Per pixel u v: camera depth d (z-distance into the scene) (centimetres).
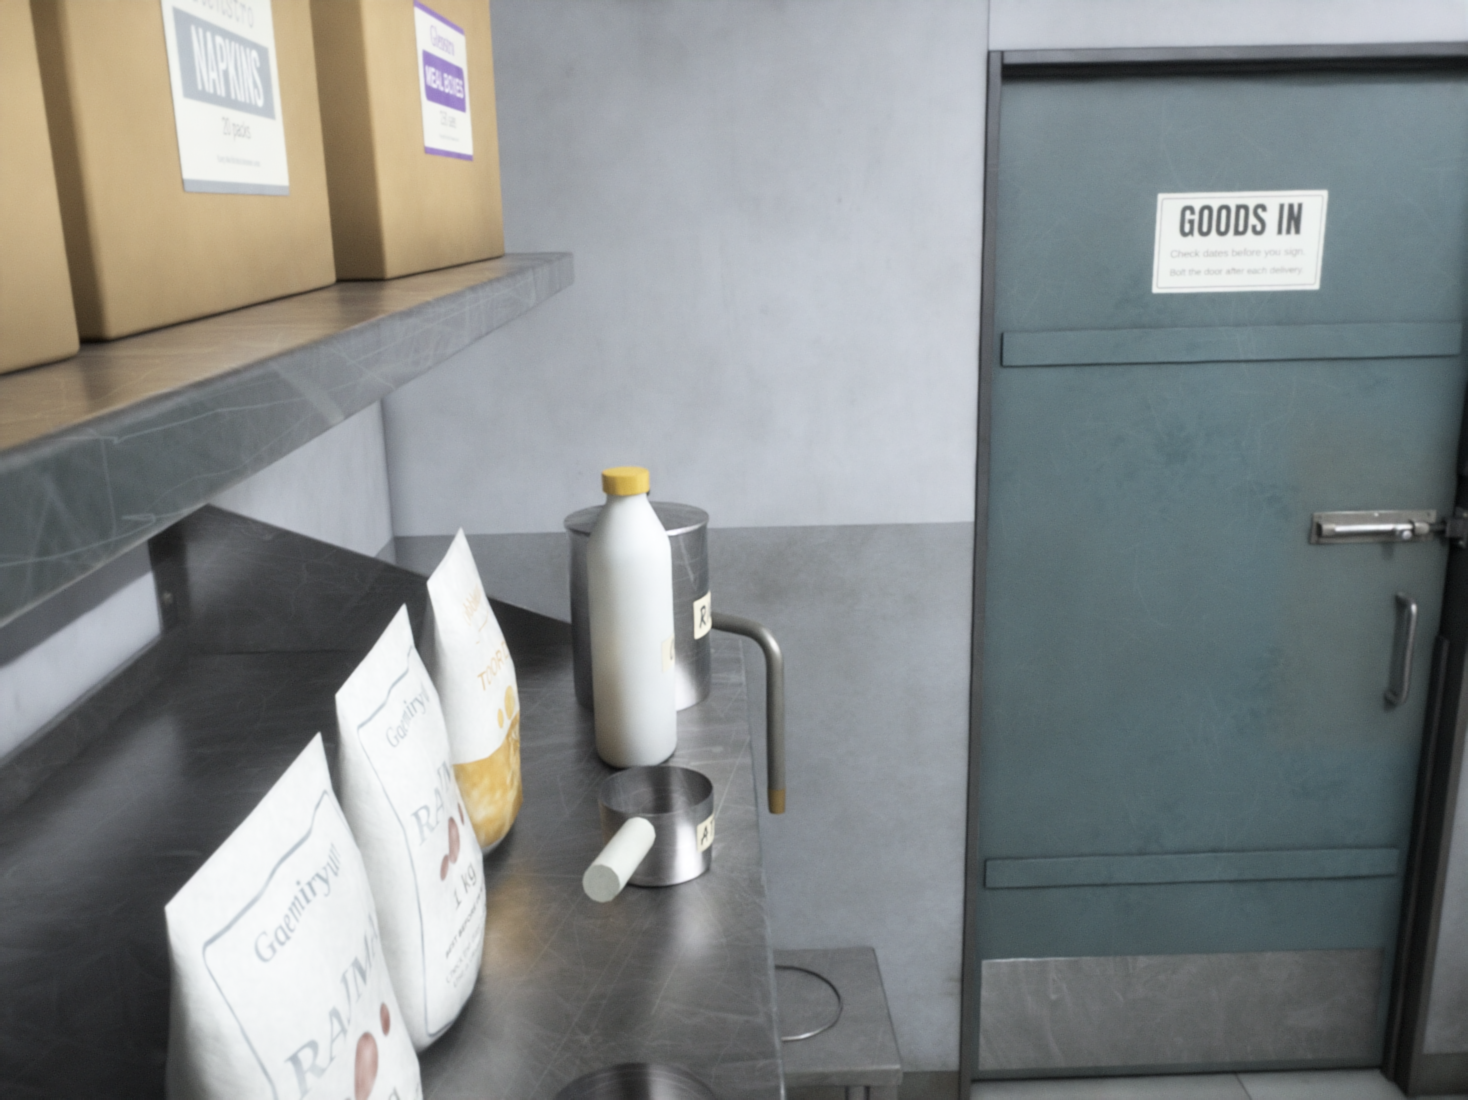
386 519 227.9
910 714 243.0
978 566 235.2
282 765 109.7
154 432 29.6
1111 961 266.2
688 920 84.3
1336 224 229.4
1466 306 233.5
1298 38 213.9
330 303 60.3
